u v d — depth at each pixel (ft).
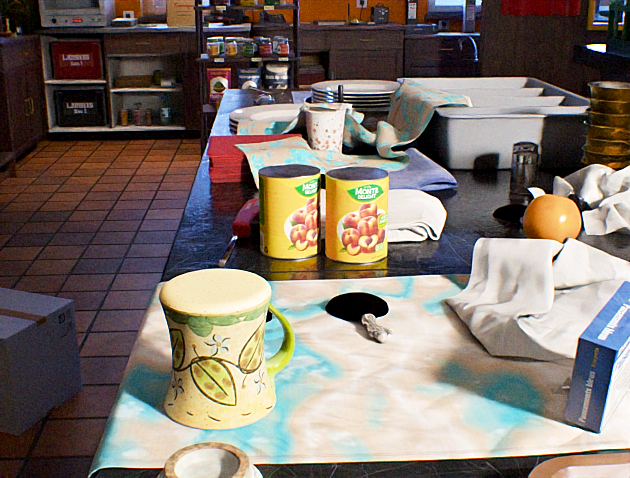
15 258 12.150
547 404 2.107
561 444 1.939
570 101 5.349
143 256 12.212
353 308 2.650
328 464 1.872
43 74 20.108
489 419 2.053
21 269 11.686
